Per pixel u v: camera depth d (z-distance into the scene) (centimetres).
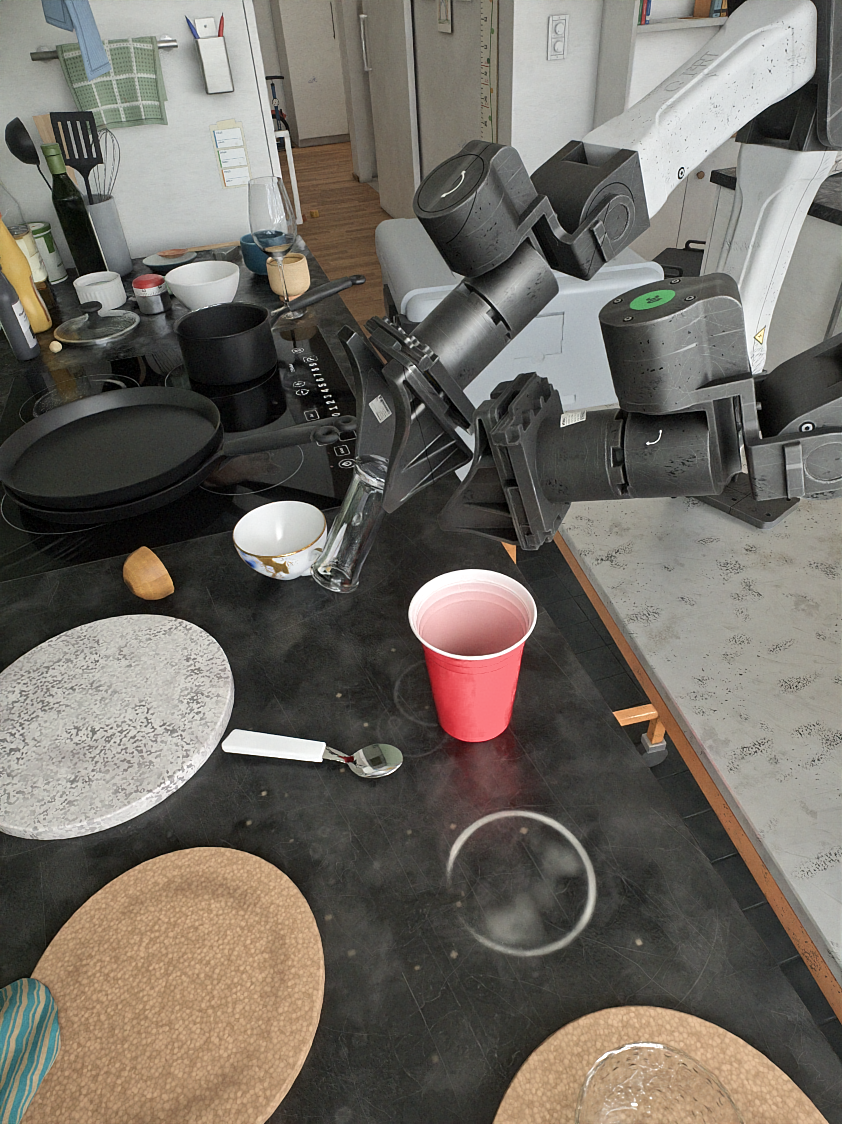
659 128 49.4
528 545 47.3
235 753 58.6
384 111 475.7
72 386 115.5
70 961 45.8
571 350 187.0
